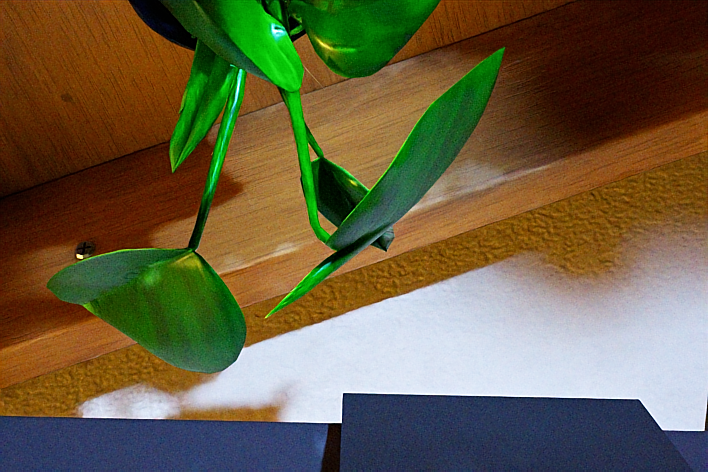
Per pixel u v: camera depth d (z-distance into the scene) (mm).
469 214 344
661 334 341
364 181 350
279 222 347
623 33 363
